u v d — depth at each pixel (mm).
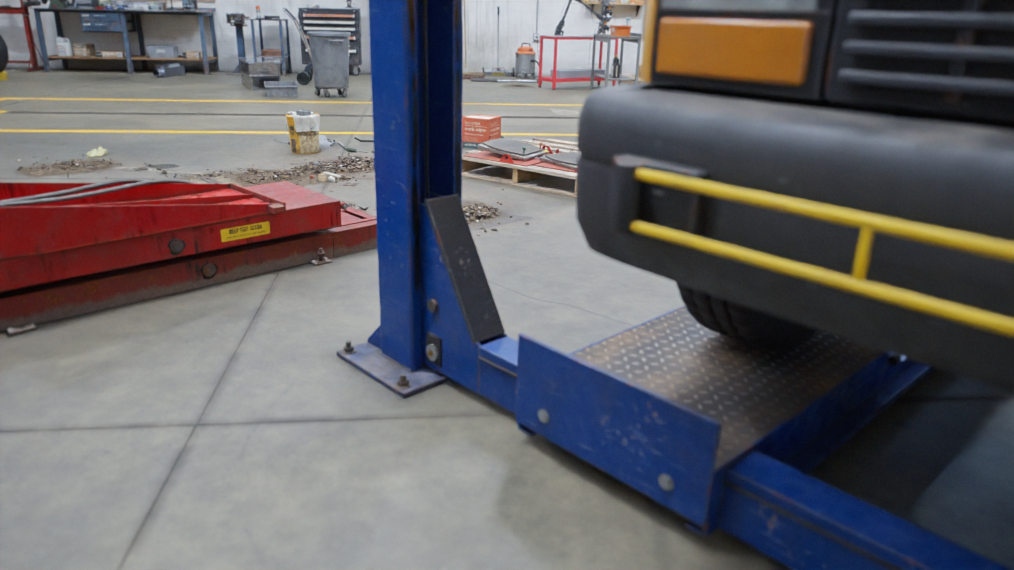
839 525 1357
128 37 11017
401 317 2205
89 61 11690
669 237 1212
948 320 988
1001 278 928
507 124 7186
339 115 7497
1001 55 982
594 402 1673
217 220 2831
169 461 1801
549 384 1771
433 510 1650
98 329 2509
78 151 5408
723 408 1726
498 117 5932
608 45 9586
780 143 1107
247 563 1480
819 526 1387
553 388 1764
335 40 8557
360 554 1512
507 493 1714
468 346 2068
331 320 2628
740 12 1260
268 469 1780
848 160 1036
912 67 1085
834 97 1175
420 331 2209
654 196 1257
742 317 1811
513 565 1493
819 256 1099
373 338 2390
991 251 879
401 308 2194
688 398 1766
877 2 1100
